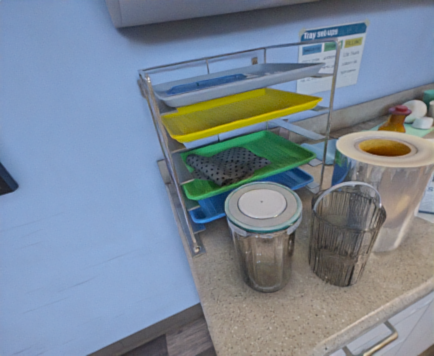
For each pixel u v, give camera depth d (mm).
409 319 500
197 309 1208
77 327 953
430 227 452
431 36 923
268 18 660
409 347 691
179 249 960
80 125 611
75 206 710
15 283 757
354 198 391
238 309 368
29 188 638
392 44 869
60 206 692
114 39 552
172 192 708
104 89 593
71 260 794
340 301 355
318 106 493
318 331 325
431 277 367
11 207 644
